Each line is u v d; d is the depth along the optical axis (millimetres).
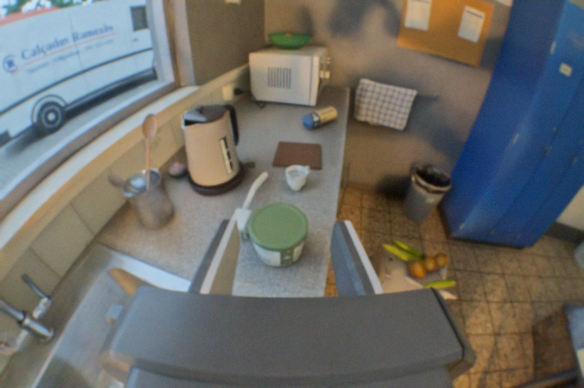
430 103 1454
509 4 837
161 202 518
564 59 603
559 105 749
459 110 1416
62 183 377
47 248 356
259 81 1139
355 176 2028
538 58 714
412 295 59
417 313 54
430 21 1100
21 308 268
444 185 1605
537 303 1120
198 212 595
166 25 672
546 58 660
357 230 1725
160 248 499
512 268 1390
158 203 510
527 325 1015
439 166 1749
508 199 1214
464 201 1468
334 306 57
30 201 327
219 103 1067
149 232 532
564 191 1020
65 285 378
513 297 1201
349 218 1817
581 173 894
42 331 263
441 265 899
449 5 994
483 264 1448
